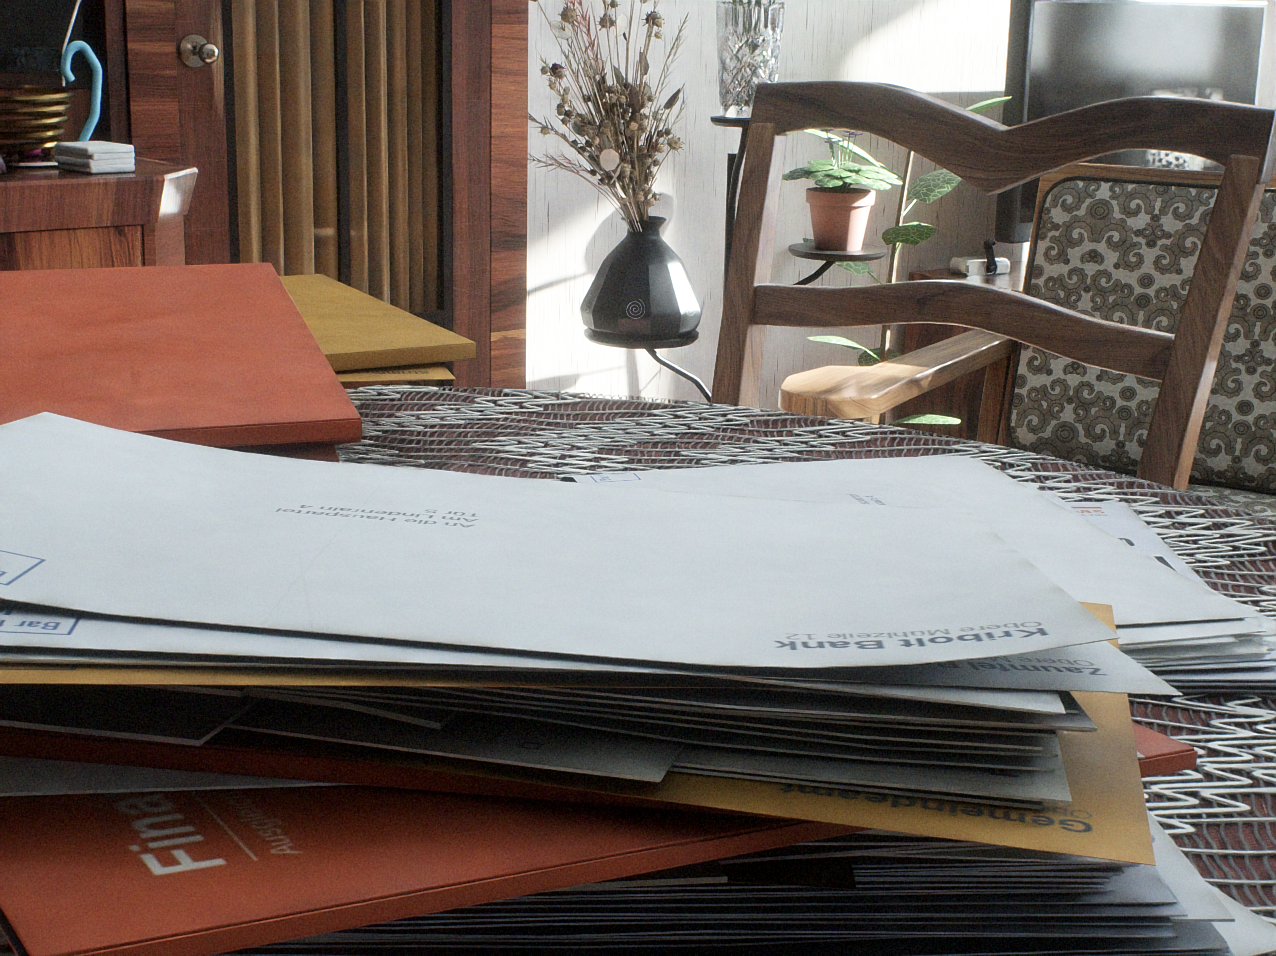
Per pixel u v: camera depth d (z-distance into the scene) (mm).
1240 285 2721
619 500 623
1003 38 3666
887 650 439
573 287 3141
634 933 505
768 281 1537
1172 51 3600
